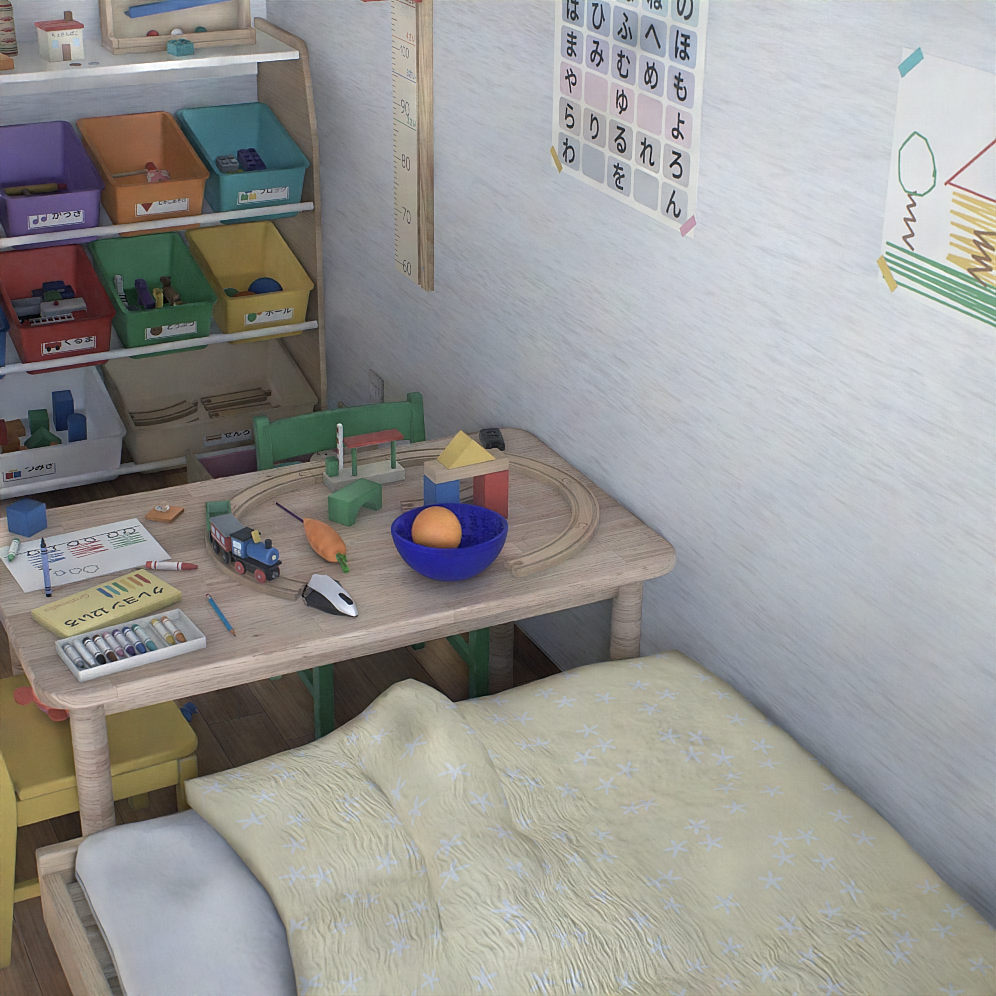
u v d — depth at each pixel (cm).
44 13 375.5
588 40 266.9
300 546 263.0
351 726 232.6
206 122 391.6
